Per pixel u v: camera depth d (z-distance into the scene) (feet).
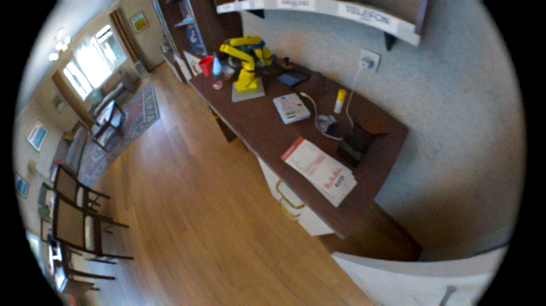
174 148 5.150
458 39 0.379
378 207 3.095
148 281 2.516
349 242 2.899
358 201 1.189
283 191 2.179
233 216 3.626
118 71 8.415
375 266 1.108
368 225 3.016
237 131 1.804
